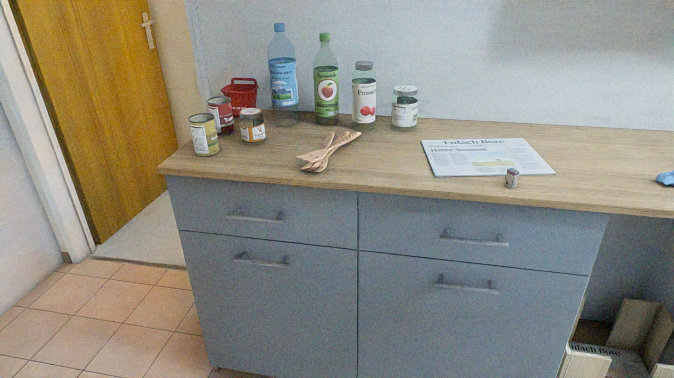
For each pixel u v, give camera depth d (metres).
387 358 1.449
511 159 1.232
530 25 1.343
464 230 1.153
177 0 2.655
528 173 1.158
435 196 1.110
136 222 2.659
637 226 1.573
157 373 1.721
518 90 1.442
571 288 1.171
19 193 2.040
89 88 2.258
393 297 1.316
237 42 1.563
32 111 1.970
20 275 2.083
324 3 1.438
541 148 1.306
